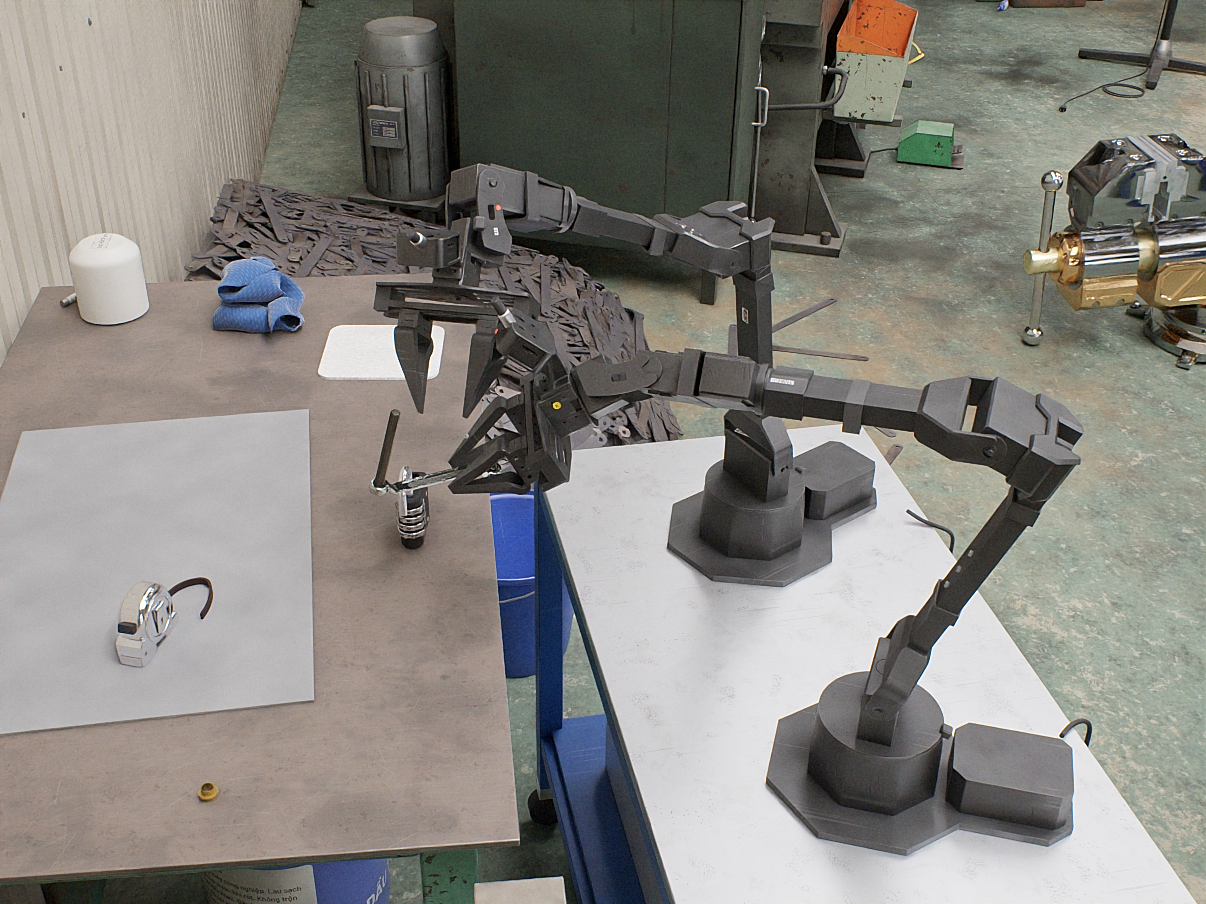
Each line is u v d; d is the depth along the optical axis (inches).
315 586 55.45
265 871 72.63
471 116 147.49
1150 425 132.40
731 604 63.94
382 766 47.17
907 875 50.69
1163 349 145.68
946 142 187.34
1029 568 112.81
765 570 65.58
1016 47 240.05
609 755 79.64
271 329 72.21
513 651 98.59
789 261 162.67
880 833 51.92
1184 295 140.91
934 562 66.94
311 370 70.37
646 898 72.62
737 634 62.13
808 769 54.39
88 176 92.98
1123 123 207.05
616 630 62.22
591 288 142.38
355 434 65.24
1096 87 221.74
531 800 87.78
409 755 47.63
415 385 49.51
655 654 60.88
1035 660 103.17
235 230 120.74
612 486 72.03
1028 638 105.32
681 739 56.46
